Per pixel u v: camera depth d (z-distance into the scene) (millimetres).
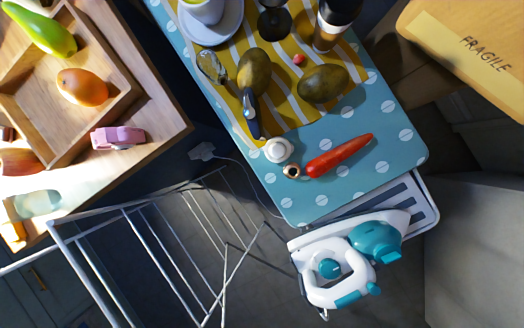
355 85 342
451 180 952
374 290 249
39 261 1202
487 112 885
